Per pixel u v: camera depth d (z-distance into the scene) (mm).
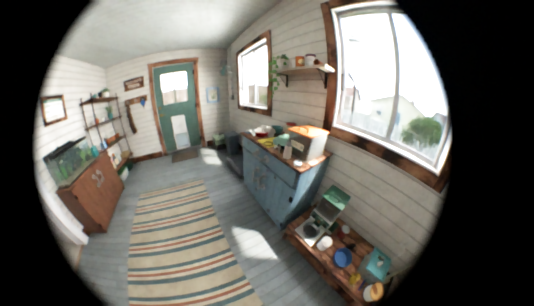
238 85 2031
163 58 1693
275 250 783
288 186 742
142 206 1125
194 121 2557
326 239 561
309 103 893
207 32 1348
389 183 353
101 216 604
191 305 300
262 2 691
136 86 1635
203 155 2485
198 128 2661
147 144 2199
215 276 569
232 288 482
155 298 252
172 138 2452
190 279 509
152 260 565
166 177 1757
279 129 1182
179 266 596
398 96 256
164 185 1571
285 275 552
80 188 422
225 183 1680
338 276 301
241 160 2153
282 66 892
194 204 1295
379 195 415
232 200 1384
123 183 1455
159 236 822
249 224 1069
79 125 644
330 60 569
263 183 1065
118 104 1554
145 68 1594
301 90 929
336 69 559
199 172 1925
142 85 1697
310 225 728
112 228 671
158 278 430
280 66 902
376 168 451
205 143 2855
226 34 1500
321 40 561
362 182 552
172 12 658
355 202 597
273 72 884
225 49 2174
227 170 1979
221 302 365
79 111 617
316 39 592
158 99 2000
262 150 970
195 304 316
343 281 251
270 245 836
